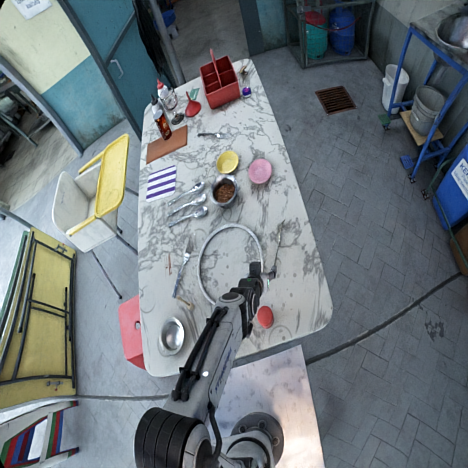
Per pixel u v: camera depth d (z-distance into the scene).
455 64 0.889
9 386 1.164
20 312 1.322
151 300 0.847
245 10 1.996
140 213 0.997
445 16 1.002
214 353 0.271
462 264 1.192
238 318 0.348
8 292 1.363
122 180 1.099
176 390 0.213
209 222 0.903
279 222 0.842
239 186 0.928
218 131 1.055
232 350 0.313
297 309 0.731
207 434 0.188
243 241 0.847
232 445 0.476
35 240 1.535
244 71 1.153
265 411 0.651
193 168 1.011
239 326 0.350
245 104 1.082
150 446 0.153
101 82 2.101
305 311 0.723
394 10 1.513
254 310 0.413
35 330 1.384
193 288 0.828
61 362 1.511
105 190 1.135
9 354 1.204
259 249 0.816
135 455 0.151
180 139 1.090
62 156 2.875
